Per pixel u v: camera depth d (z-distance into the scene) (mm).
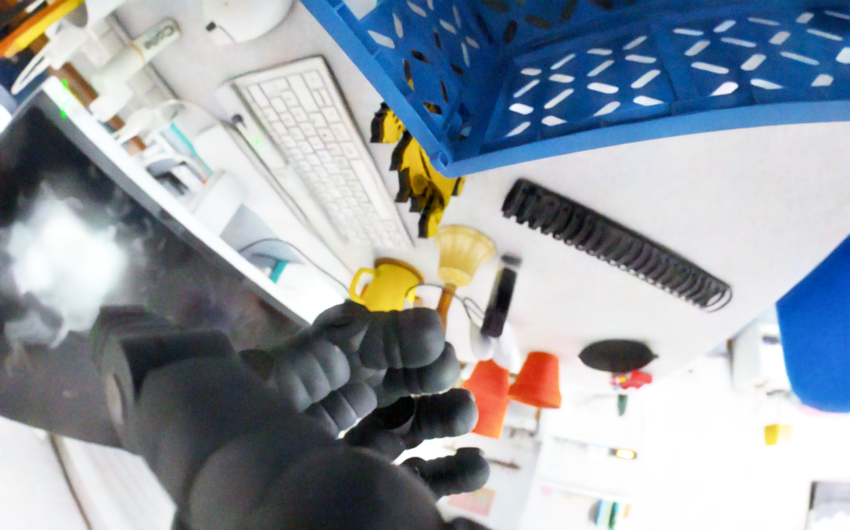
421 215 249
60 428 212
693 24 108
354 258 581
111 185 250
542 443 3777
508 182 308
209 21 193
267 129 323
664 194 251
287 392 51
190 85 295
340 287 753
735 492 1448
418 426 74
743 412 1687
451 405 75
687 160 213
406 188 213
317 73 241
